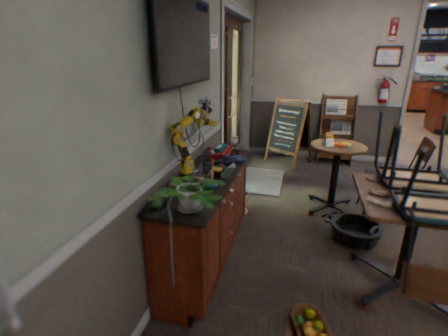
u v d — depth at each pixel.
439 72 8.951
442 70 8.915
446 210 1.737
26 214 1.047
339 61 4.654
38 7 1.018
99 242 1.458
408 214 1.740
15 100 0.968
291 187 4.069
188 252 1.800
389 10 4.275
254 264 2.599
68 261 1.267
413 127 7.255
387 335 1.942
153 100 1.843
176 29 1.860
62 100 1.155
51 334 1.213
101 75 1.359
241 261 2.637
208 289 2.021
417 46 4.310
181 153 2.112
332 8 4.454
